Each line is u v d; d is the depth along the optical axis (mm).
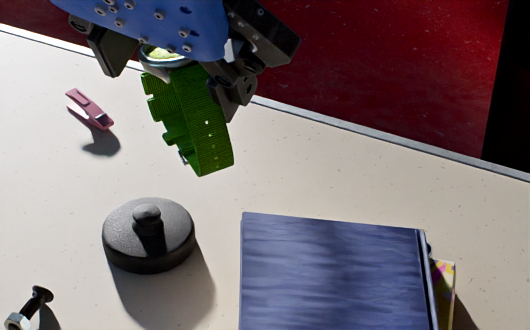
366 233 738
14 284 765
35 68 964
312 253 717
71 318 741
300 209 825
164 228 783
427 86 2232
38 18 2422
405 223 814
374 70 2274
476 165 866
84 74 957
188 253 783
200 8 444
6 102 926
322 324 673
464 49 2335
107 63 560
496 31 2390
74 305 750
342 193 839
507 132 1847
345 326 674
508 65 1733
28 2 2473
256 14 468
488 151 1849
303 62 2295
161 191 840
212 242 798
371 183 848
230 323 739
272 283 692
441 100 2196
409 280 711
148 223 771
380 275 711
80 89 940
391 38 2366
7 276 771
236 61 500
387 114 2160
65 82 948
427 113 2163
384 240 735
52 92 937
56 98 931
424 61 2300
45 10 2447
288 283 694
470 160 871
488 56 2316
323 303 686
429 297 704
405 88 2227
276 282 694
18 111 917
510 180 852
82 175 854
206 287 764
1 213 821
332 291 694
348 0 2483
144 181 849
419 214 822
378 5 2467
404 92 2216
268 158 871
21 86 944
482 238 802
